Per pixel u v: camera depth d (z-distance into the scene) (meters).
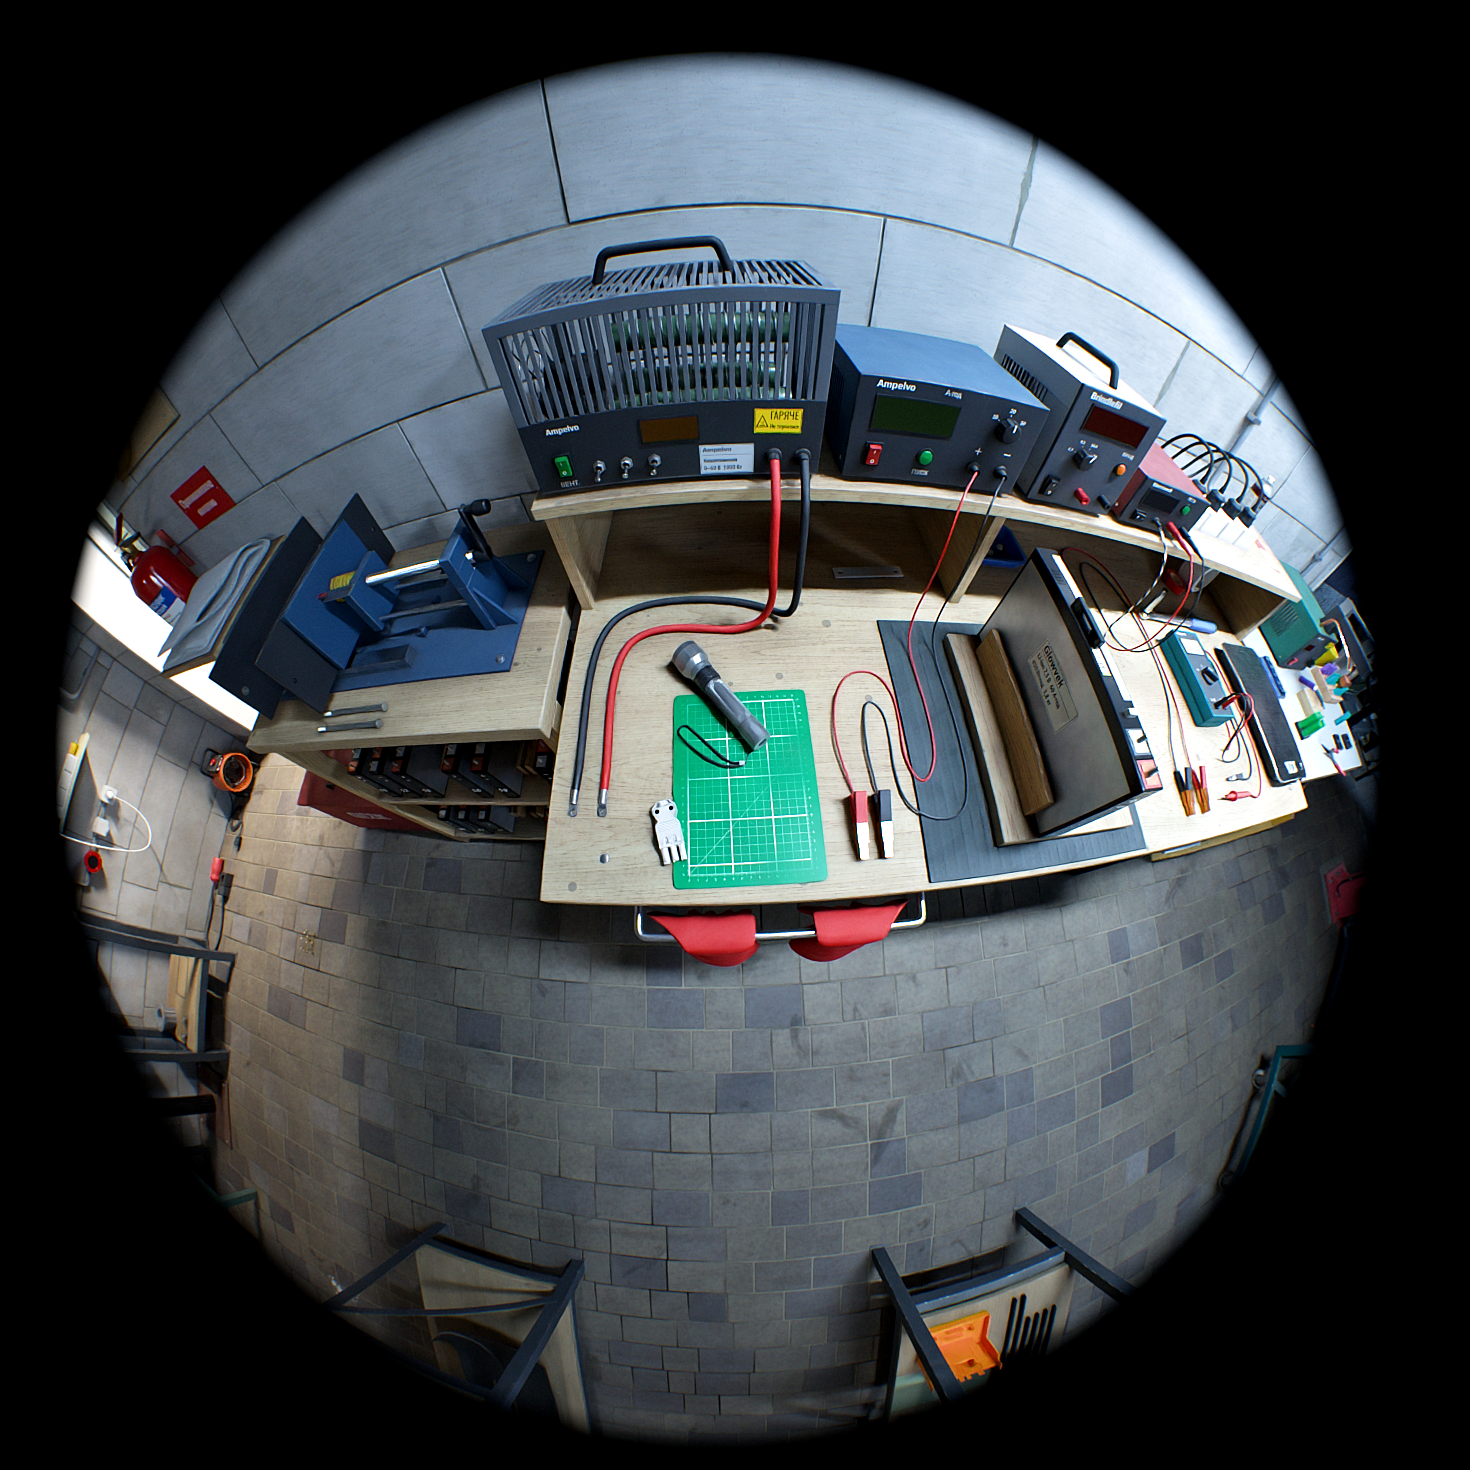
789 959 1.175
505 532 0.722
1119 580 0.635
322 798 1.066
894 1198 0.851
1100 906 1.148
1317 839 1.060
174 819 1.082
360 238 0.233
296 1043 1.019
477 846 1.346
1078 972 1.069
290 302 0.261
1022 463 0.370
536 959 1.193
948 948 1.153
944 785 0.479
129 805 0.814
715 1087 1.033
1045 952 1.112
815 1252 0.795
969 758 0.492
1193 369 0.317
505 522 0.727
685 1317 0.706
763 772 0.498
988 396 0.311
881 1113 0.969
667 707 0.542
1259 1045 0.766
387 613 0.584
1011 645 0.469
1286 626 0.520
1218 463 0.441
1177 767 0.470
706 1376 0.587
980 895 1.210
